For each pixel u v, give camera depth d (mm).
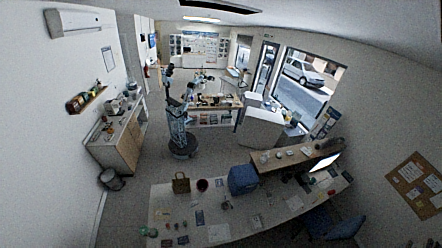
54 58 812
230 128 3371
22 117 528
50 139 807
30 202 483
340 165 1744
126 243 1179
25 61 510
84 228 981
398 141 1022
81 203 1063
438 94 578
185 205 1163
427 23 243
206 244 911
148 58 4268
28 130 580
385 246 895
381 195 1149
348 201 1624
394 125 1073
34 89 633
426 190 636
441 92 547
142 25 3350
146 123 2936
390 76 1069
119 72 2303
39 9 503
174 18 4238
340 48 1692
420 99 766
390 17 418
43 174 673
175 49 6407
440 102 566
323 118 1991
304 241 1438
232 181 1258
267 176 1520
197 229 1002
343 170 1703
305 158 1438
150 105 3753
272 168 1283
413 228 656
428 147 687
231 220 1104
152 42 4385
